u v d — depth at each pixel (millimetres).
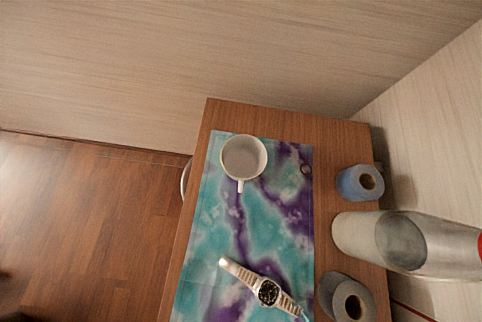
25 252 1114
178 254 329
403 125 427
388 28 345
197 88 590
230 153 389
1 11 417
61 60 548
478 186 284
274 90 552
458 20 318
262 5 335
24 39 488
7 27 458
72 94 730
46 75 630
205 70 510
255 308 313
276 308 316
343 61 425
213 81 549
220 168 384
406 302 363
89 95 720
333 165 410
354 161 417
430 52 378
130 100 716
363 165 361
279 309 316
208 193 367
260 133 419
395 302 382
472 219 285
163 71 536
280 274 333
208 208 358
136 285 1110
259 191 376
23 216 1172
